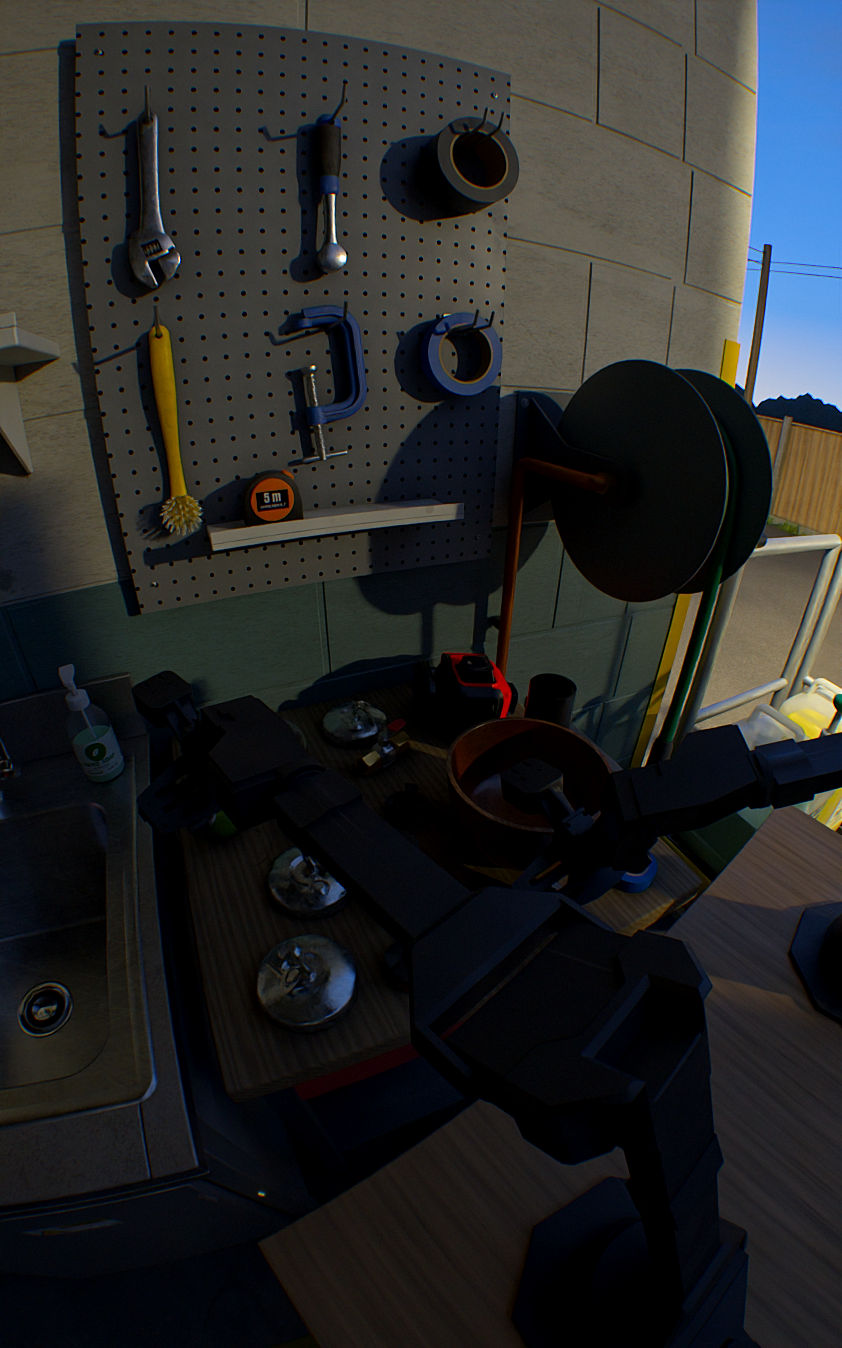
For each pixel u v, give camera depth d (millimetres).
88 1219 338
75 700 605
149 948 466
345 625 834
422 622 892
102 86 320
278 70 376
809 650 1492
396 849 285
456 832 642
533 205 590
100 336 474
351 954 498
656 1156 152
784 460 7779
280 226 486
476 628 947
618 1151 391
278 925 523
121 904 505
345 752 771
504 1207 355
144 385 524
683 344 806
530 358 721
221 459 609
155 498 598
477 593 908
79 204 386
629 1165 169
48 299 442
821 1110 388
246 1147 496
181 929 630
